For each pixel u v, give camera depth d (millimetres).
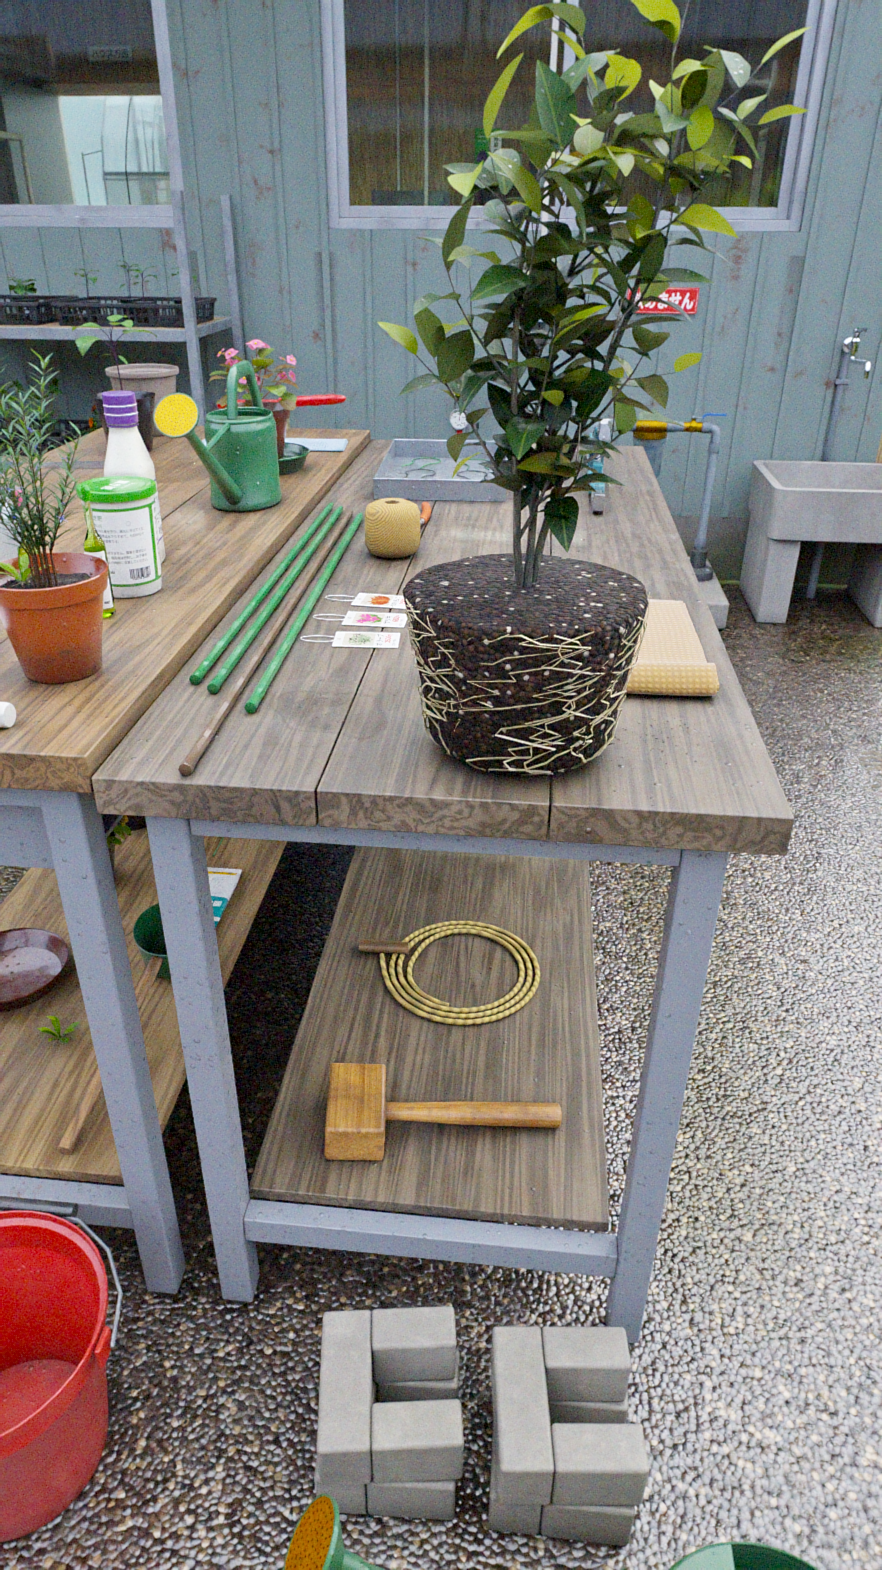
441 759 892
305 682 1039
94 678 996
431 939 1623
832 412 3523
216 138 3330
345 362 3634
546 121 608
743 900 2046
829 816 2338
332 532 1541
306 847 2211
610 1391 1095
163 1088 1350
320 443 2020
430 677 835
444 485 1707
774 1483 1099
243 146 3333
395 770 873
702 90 662
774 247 3311
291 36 3170
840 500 3209
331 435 2133
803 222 3267
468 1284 1304
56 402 3818
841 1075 1627
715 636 1160
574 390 761
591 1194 1206
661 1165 1063
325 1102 1330
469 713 816
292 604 1223
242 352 3594
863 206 3222
